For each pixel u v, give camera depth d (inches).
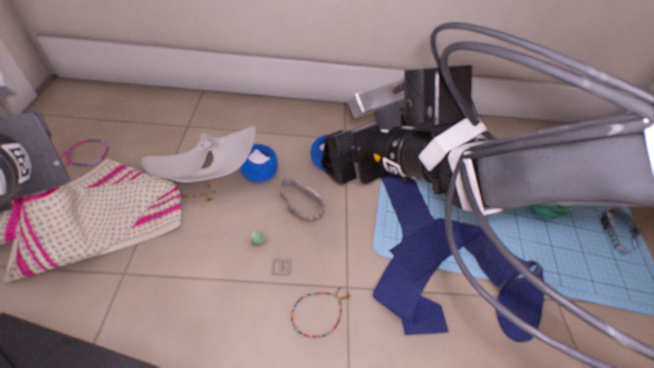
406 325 18.07
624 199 7.38
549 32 25.41
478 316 18.82
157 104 27.66
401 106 30.13
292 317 17.82
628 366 17.83
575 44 26.05
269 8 24.56
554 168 8.75
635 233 23.09
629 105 6.36
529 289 19.98
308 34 25.93
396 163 16.65
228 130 26.47
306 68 27.55
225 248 20.07
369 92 16.76
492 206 11.36
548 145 8.93
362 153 17.86
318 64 27.27
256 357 16.54
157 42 26.68
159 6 24.62
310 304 18.42
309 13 24.76
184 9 24.74
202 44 26.72
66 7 24.82
